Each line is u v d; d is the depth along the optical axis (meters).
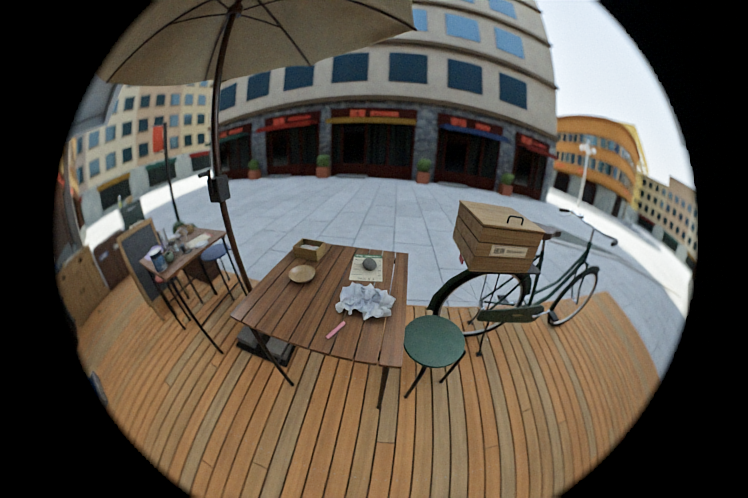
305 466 0.351
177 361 0.616
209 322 1.051
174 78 0.433
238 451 0.292
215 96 0.458
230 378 0.714
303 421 0.620
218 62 0.375
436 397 0.782
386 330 0.510
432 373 0.939
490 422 0.549
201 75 0.678
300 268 0.734
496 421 0.543
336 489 0.246
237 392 0.647
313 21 0.585
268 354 0.622
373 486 0.282
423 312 1.434
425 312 1.464
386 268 0.795
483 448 0.409
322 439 0.528
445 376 0.825
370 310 0.567
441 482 0.265
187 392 0.459
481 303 1.026
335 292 0.660
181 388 0.457
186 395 0.435
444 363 0.625
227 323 1.104
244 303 0.537
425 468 0.369
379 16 0.556
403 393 0.825
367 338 0.481
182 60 0.356
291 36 0.725
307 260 0.823
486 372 0.887
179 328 0.867
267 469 0.262
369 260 0.789
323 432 0.569
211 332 0.976
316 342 0.453
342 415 0.699
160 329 0.748
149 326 0.694
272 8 0.403
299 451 0.430
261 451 0.356
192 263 1.341
